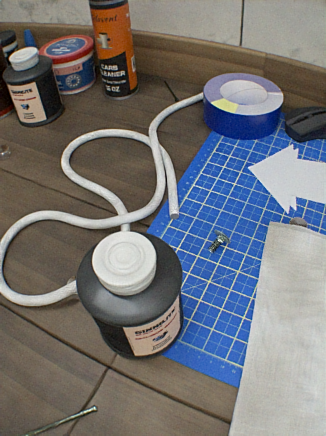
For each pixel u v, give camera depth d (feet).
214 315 1.220
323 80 1.735
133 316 0.883
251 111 1.684
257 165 1.663
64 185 1.660
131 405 1.041
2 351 1.159
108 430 0.989
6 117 2.070
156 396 1.058
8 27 2.451
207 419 1.002
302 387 1.026
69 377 1.103
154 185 1.630
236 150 1.745
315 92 1.813
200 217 1.493
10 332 1.207
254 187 1.585
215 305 1.243
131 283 0.854
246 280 1.299
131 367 1.123
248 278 1.303
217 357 1.124
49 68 1.789
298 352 1.103
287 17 1.627
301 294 1.238
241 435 0.946
